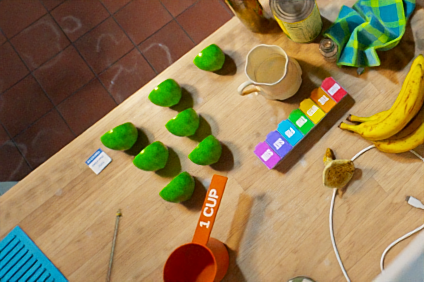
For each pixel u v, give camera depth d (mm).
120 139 600
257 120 654
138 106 658
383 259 600
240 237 606
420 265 154
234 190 624
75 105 1576
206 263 593
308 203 620
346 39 676
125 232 606
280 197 622
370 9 694
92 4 1693
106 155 634
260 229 609
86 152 637
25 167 1510
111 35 1656
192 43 1651
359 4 703
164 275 541
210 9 1693
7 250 591
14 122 1555
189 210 615
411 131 614
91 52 1635
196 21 1677
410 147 611
